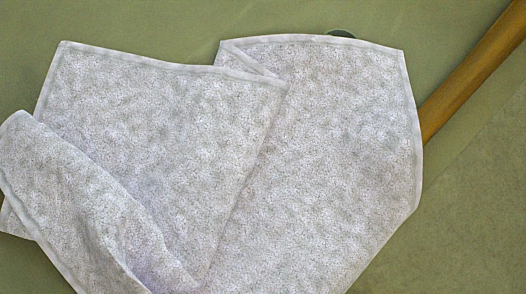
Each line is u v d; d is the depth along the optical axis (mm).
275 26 511
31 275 427
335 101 482
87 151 457
